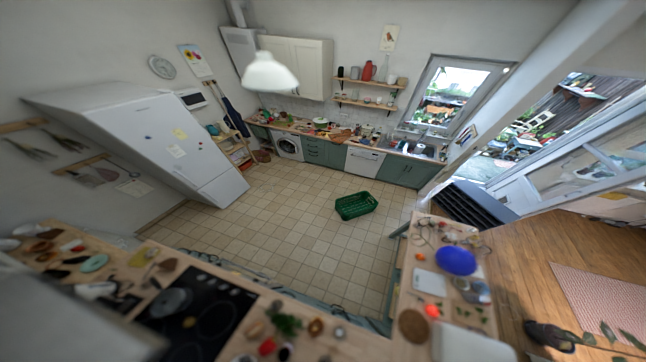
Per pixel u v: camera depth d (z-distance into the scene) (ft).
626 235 8.240
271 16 6.159
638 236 8.237
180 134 4.971
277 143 9.873
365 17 5.383
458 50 5.336
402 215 8.345
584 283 6.479
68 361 1.270
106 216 5.766
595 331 5.414
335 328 3.105
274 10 5.982
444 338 2.851
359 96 7.628
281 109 9.739
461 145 6.336
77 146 4.623
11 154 3.850
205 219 7.562
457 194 7.624
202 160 5.921
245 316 3.189
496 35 4.826
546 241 7.742
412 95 7.267
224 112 8.014
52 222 4.520
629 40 4.203
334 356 2.882
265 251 6.681
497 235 7.823
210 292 3.431
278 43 5.998
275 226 7.507
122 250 4.108
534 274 6.629
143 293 3.370
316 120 8.552
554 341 4.782
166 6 5.011
